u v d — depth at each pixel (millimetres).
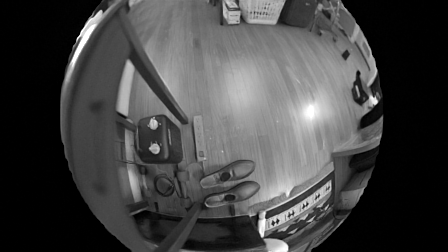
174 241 186
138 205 484
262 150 714
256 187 614
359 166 456
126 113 775
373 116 451
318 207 531
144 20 1226
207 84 849
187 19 1124
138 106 809
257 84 847
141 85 864
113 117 159
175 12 1210
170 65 911
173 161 559
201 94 827
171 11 1233
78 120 70
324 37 1122
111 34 128
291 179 648
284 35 1037
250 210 595
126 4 1291
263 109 792
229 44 969
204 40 990
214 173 627
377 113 353
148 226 334
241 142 731
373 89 773
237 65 897
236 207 608
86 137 83
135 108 805
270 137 736
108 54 134
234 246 251
